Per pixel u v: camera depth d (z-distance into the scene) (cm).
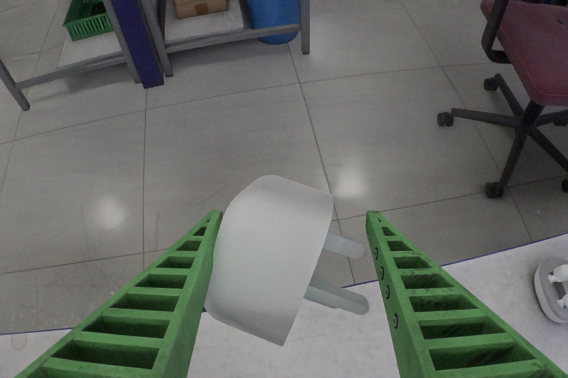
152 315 9.6
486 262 37.1
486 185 127.0
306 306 36.1
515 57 93.7
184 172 138.2
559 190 127.3
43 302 115.5
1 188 139.5
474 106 148.4
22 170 143.3
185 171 138.4
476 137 140.5
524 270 36.4
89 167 141.7
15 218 132.1
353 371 32.9
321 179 134.0
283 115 149.1
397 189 130.8
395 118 146.3
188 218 129.0
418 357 8.1
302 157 138.9
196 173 137.8
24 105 157.5
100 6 169.7
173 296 10.4
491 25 94.3
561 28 98.5
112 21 135.6
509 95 135.6
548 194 126.8
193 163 140.0
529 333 33.2
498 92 152.2
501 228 121.4
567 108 147.1
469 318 9.2
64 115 156.8
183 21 157.9
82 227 128.9
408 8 182.9
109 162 142.3
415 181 132.0
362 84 155.9
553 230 119.7
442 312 9.4
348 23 177.0
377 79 157.1
